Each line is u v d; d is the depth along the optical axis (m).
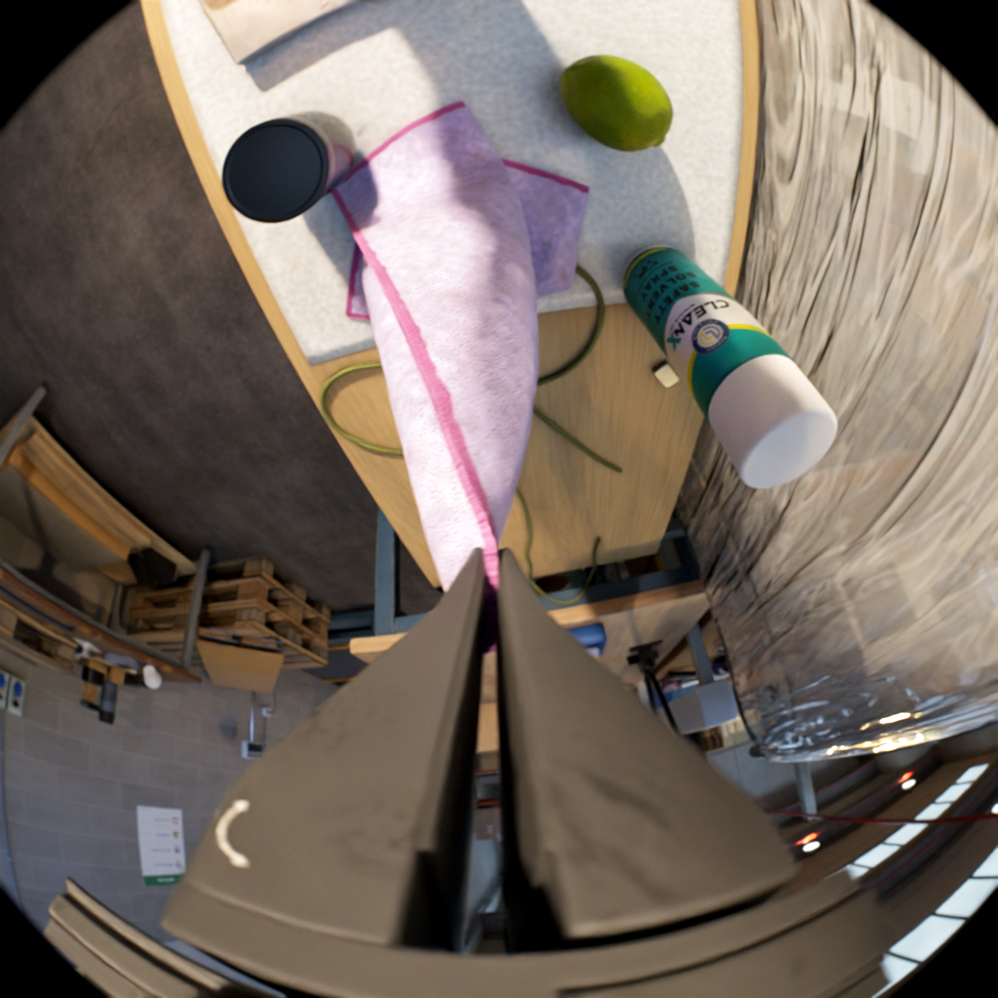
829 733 0.280
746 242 0.470
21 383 0.814
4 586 0.657
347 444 0.387
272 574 2.232
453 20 0.113
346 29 0.106
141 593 2.012
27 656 0.895
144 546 1.584
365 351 0.306
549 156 0.197
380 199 0.190
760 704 0.494
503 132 0.181
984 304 0.231
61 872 0.574
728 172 0.198
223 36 0.077
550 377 0.348
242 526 1.811
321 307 0.266
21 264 0.493
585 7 0.106
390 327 0.162
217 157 0.153
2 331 0.610
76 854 0.761
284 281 0.242
